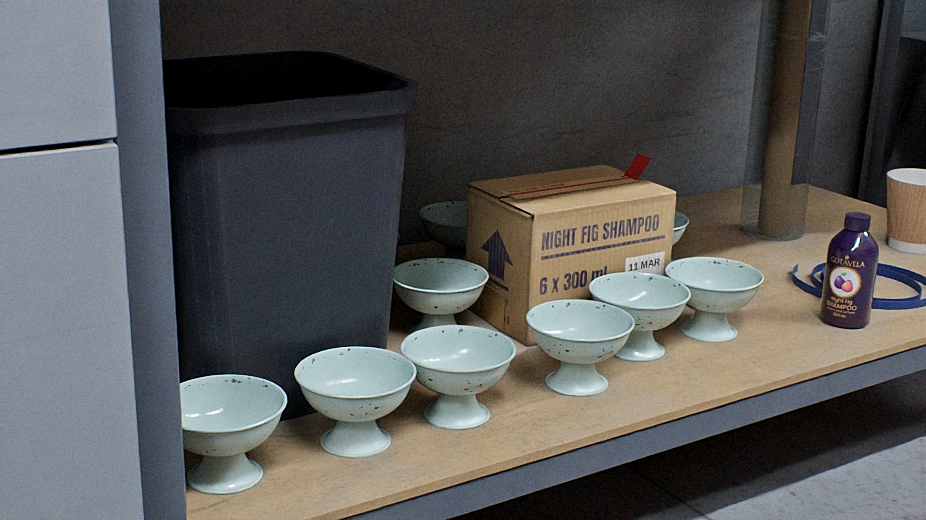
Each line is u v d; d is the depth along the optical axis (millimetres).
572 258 1467
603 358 1327
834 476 1644
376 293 1284
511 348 1280
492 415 1298
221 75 1361
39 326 876
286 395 1265
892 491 1610
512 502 1558
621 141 2049
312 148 1181
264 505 1113
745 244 1875
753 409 1400
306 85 1412
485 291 1535
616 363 1436
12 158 832
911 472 1660
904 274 1752
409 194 1847
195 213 1147
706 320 1513
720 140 2176
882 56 2308
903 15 2349
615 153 2049
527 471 1231
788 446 1722
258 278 1198
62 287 877
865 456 1700
